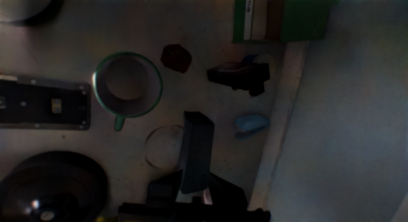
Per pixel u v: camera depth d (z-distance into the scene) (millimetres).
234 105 393
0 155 240
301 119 390
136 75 280
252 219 186
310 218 375
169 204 179
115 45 260
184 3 282
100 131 289
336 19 317
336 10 316
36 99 220
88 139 285
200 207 163
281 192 446
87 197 269
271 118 452
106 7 241
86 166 267
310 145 372
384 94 260
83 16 233
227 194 190
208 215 156
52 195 242
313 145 366
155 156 348
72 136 273
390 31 251
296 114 402
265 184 477
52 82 221
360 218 291
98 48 252
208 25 311
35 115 225
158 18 273
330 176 336
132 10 255
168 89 316
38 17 192
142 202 369
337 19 315
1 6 142
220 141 408
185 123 313
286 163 431
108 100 222
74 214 269
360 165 290
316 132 360
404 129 241
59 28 226
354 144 298
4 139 237
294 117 407
